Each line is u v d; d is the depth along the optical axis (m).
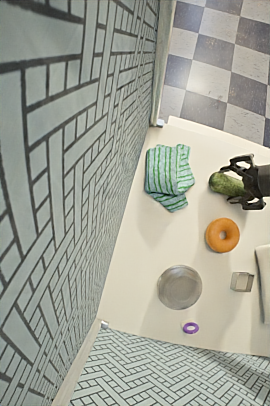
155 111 0.540
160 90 0.444
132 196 0.616
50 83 0.082
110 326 0.594
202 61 1.443
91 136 0.160
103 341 0.506
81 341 0.408
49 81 0.081
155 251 0.606
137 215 0.612
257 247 0.590
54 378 0.232
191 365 0.476
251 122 1.409
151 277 0.602
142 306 0.597
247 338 0.587
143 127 0.495
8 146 0.071
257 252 0.585
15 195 0.085
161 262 0.604
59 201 0.136
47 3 0.062
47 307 0.159
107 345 0.492
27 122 0.077
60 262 0.168
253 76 1.434
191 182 0.600
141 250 0.607
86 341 0.449
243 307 0.593
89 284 0.339
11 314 0.101
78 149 0.142
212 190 0.615
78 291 0.266
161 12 0.251
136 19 0.165
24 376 0.133
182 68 1.439
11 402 0.119
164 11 0.249
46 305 0.156
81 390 0.310
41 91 0.078
